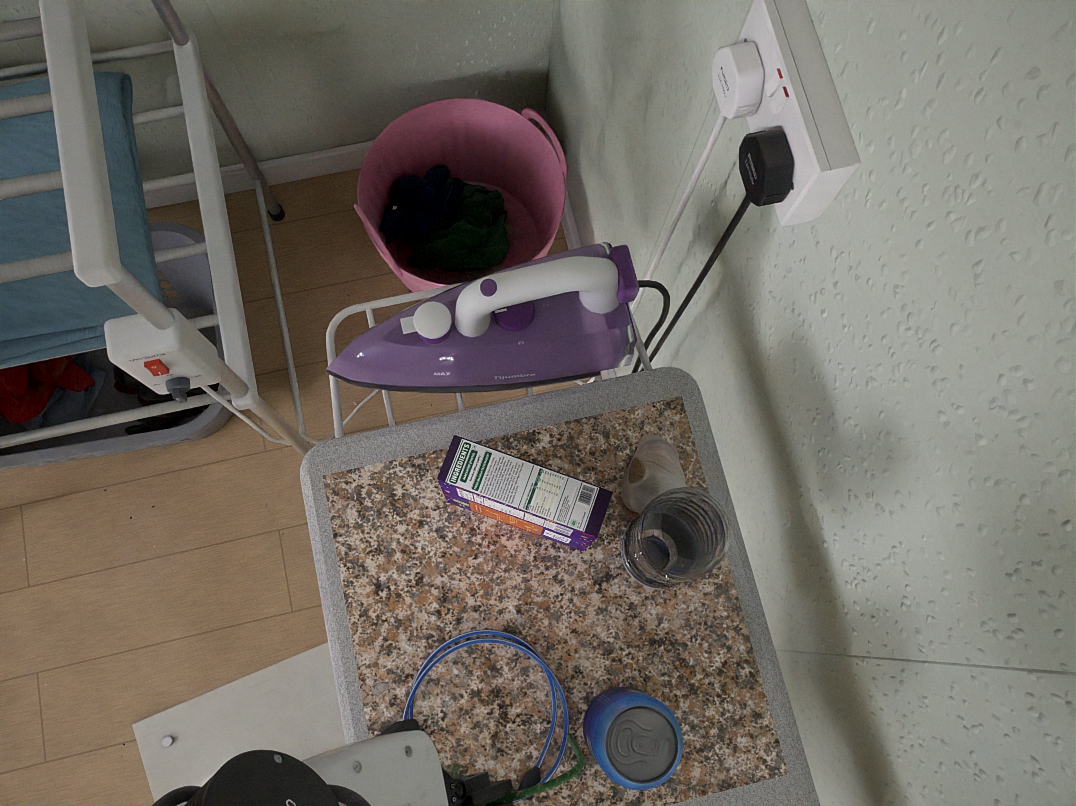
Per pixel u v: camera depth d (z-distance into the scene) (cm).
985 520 56.8
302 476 82.6
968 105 49.7
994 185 48.9
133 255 119.5
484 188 174.4
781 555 97.4
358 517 81.4
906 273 59.7
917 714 72.8
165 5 121.1
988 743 62.7
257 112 162.8
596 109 138.4
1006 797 61.9
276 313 178.2
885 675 77.3
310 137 174.1
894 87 56.4
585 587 80.5
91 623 163.1
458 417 84.2
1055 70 42.8
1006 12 45.2
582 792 76.4
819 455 80.9
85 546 166.4
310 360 176.1
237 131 152.2
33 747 158.0
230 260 121.5
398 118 162.0
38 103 78.0
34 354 116.1
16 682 160.4
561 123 169.5
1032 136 45.3
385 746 44.4
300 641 163.4
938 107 52.4
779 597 101.3
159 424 167.6
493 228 170.8
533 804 76.1
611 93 127.0
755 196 68.0
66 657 161.6
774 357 86.6
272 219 182.6
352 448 83.1
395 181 171.1
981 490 56.5
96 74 125.6
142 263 119.6
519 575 80.6
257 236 181.9
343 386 175.0
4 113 77.9
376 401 174.5
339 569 80.2
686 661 79.2
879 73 57.8
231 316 119.4
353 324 178.1
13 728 158.6
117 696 160.3
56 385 165.3
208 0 134.3
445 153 176.6
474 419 84.1
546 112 182.3
